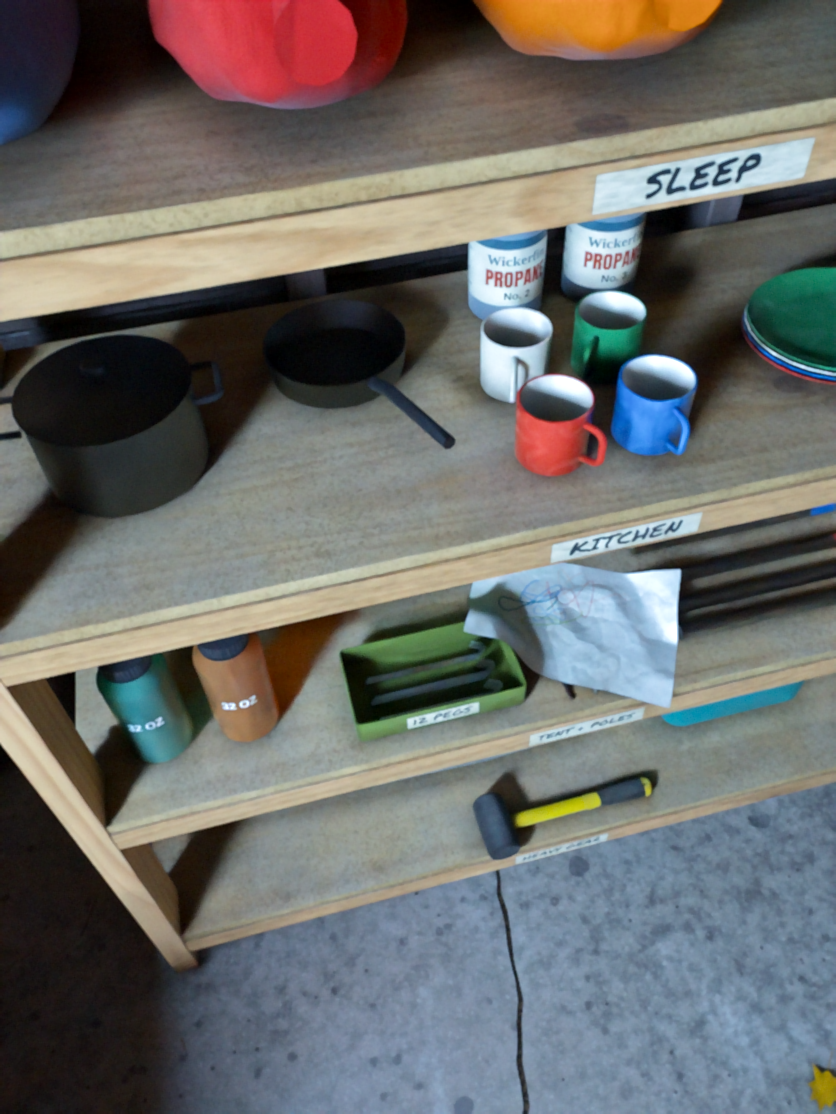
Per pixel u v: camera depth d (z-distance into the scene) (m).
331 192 0.617
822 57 0.705
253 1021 1.527
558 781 1.636
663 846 1.693
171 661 1.333
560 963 1.566
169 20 0.638
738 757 1.653
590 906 1.627
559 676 1.280
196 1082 1.472
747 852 1.680
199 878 1.547
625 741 1.683
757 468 0.980
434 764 1.251
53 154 0.654
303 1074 1.473
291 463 1.017
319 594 0.921
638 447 0.993
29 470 1.027
